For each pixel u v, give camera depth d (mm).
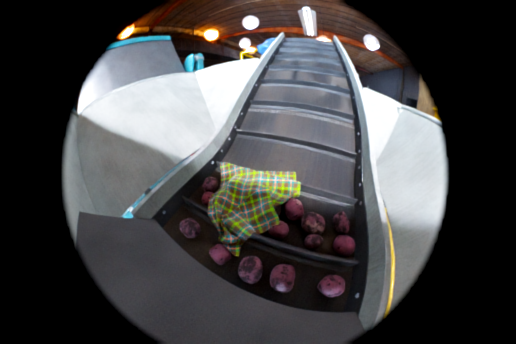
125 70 337
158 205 348
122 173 269
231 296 158
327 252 284
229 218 365
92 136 176
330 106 580
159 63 605
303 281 231
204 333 53
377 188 265
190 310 89
